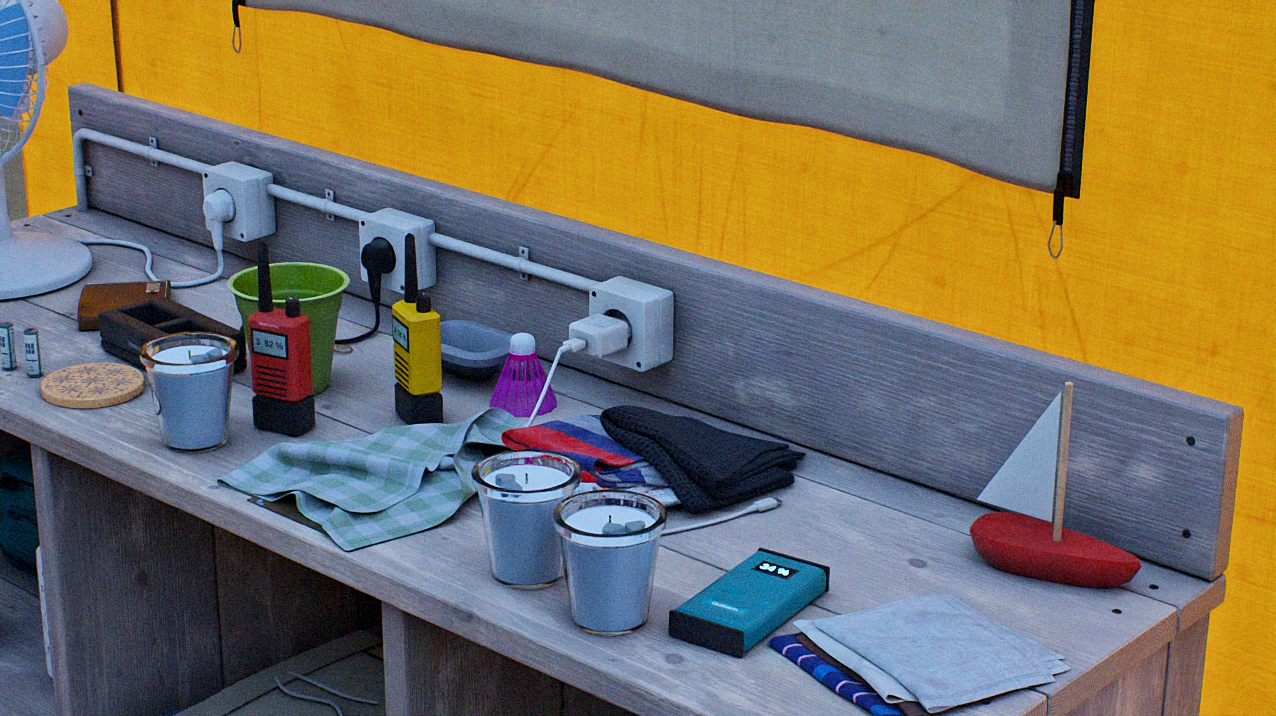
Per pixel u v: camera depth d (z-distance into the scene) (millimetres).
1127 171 1993
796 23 2179
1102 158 2006
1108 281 2034
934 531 2017
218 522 2076
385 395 2301
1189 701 1975
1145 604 1890
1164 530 1941
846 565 1954
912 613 1835
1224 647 2054
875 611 1835
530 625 1849
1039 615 1871
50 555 2308
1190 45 1921
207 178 2613
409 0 2523
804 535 2008
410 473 2075
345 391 2310
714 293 2207
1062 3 1982
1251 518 2002
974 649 1780
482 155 2524
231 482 2089
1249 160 1913
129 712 2425
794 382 2170
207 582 2464
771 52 2208
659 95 2329
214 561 2470
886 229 2182
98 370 2330
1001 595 1904
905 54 2107
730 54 2242
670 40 2288
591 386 2329
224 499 2068
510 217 2368
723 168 2298
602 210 2425
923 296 2173
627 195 2395
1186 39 1922
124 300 2501
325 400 2287
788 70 2200
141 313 2419
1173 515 1931
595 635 1834
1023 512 1940
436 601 1898
